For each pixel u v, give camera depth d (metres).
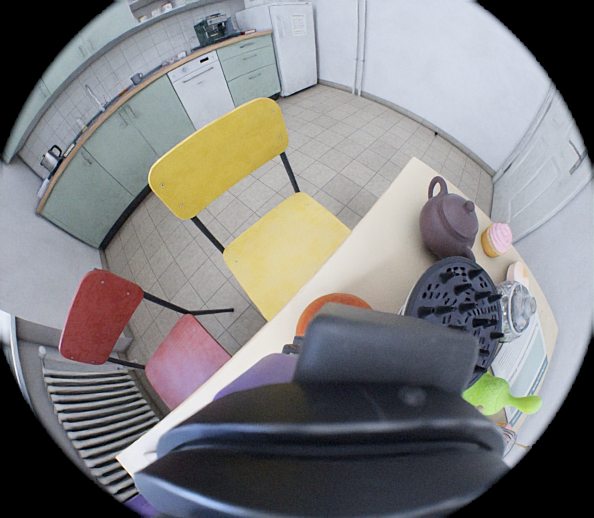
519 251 0.515
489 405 0.096
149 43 0.585
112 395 0.468
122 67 0.592
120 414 0.409
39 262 0.386
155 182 0.334
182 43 0.824
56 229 0.654
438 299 0.147
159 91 0.828
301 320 0.182
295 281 0.557
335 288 0.248
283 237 0.611
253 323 0.955
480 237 0.246
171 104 0.990
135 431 0.411
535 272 0.343
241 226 1.171
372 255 0.259
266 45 1.063
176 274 1.098
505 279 0.210
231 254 0.607
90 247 1.068
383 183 1.196
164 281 1.089
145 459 0.130
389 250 0.259
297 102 1.706
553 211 0.260
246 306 0.991
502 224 0.195
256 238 0.619
